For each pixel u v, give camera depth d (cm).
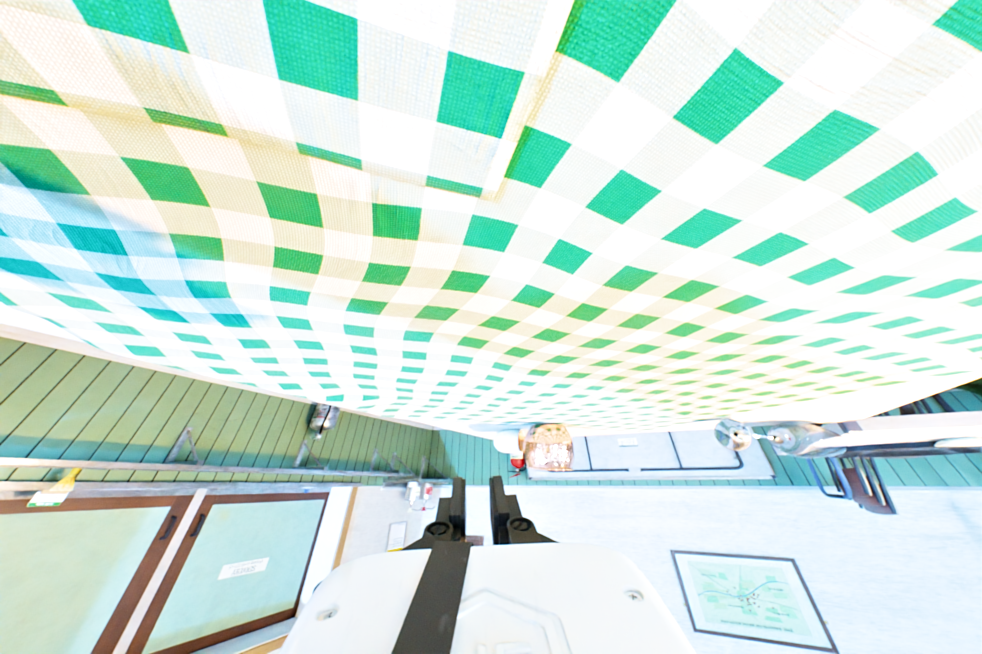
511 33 8.4
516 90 9.6
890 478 218.6
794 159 11.9
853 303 21.4
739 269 18.0
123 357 176.1
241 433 216.1
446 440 380.4
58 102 9.9
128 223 14.8
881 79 9.5
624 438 283.8
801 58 9.1
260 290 19.9
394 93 9.7
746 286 19.6
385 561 10.3
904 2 8.0
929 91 9.8
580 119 10.6
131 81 9.4
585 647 7.4
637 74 9.4
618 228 15.1
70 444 152.8
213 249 16.5
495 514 14.7
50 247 16.3
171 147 11.5
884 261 17.4
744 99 10.0
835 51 8.9
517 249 16.5
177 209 14.1
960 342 27.3
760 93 9.9
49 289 19.8
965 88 9.8
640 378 36.7
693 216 14.4
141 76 9.3
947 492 204.1
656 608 8.6
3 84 9.5
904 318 23.3
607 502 278.6
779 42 8.7
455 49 8.7
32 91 9.7
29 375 148.4
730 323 24.1
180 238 15.7
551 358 30.8
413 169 12.1
